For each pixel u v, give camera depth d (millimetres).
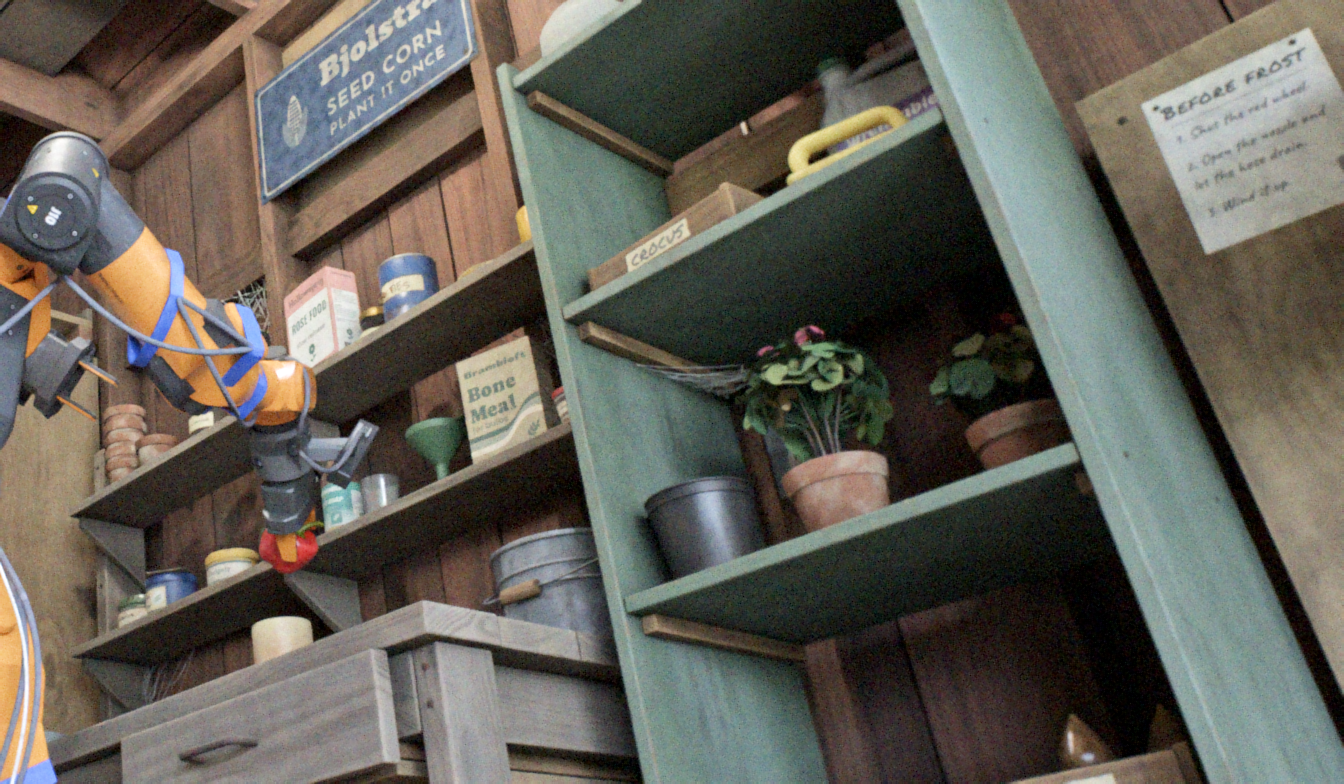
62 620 2931
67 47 3487
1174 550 1200
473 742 1415
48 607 2923
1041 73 1772
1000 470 1259
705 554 1532
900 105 1651
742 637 1637
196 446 2599
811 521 1488
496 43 2551
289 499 1903
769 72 1909
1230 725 1098
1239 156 1462
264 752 1538
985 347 1447
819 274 1663
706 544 1535
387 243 2727
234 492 2908
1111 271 1478
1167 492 1261
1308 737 1217
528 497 2099
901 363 1822
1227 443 1497
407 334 2252
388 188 2695
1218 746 1066
